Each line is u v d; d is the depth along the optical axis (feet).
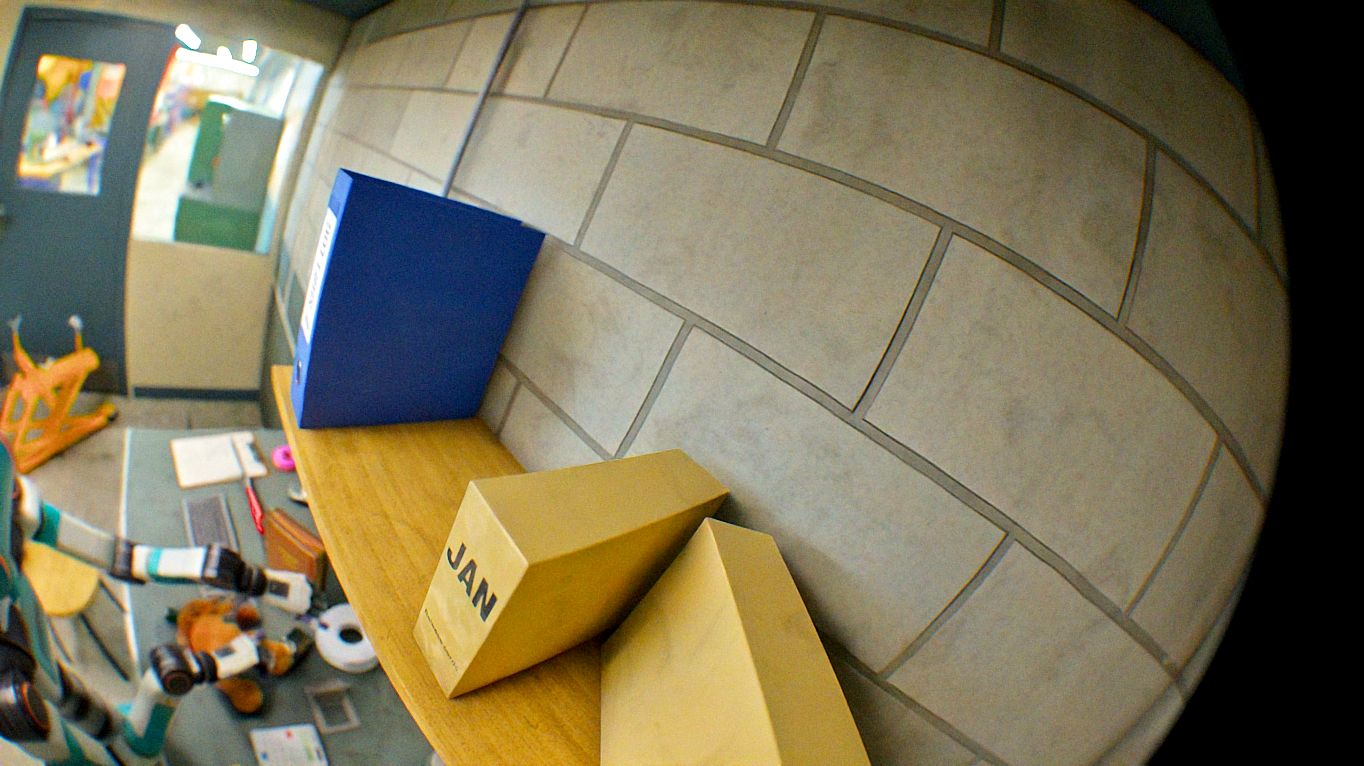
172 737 1.129
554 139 2.063
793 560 1.178
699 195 1.519
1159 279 0.404
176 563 1.682
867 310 1.109
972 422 0.862
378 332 1.647
